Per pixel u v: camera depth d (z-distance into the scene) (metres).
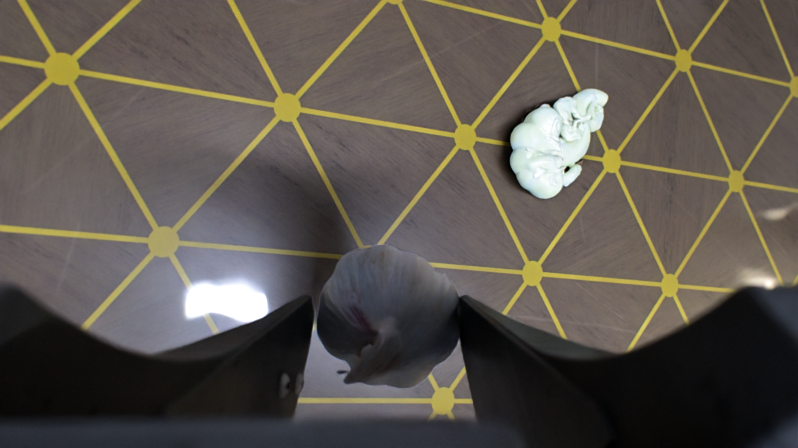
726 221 0.373
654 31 0.360
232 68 0.276
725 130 0.376
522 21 0.329
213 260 0.269
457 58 0.315
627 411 0.051
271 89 0.281
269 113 0.281
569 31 0.340
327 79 0.291
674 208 0.360
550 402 0.071
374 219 0.296
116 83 0.259
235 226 0.273
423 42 0.309
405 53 0.305
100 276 0.254
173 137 0.266
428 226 0.306
